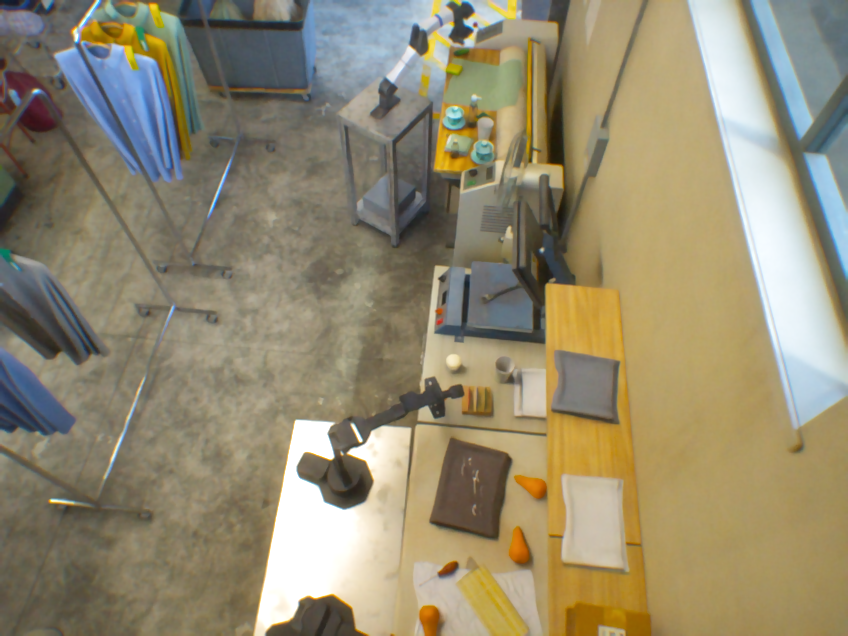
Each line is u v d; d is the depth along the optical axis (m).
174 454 3.064
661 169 1.636
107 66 2.555
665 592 1.342
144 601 2.698
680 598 1.262
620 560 1.481
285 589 2.076
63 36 4.930
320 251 3.791
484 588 1.940
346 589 2.081
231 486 2.984
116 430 3.126
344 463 2.236
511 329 2.348
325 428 2.395
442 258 3.783
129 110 2.767
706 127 1.357
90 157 4.190
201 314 3.519
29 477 2.985
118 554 2.802
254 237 3.839
